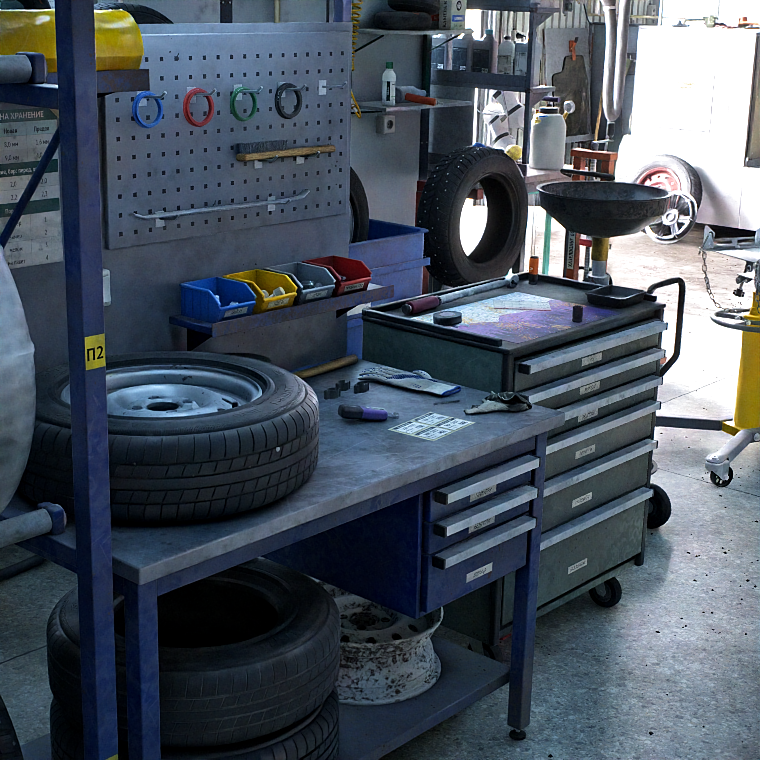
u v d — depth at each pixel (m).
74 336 2.037
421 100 5.774
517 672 3.193
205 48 2.872
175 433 2.303
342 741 2.915
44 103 1.979
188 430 2.310
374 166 6.008
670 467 5.110
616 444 3.662
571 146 11.854
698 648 3.715
